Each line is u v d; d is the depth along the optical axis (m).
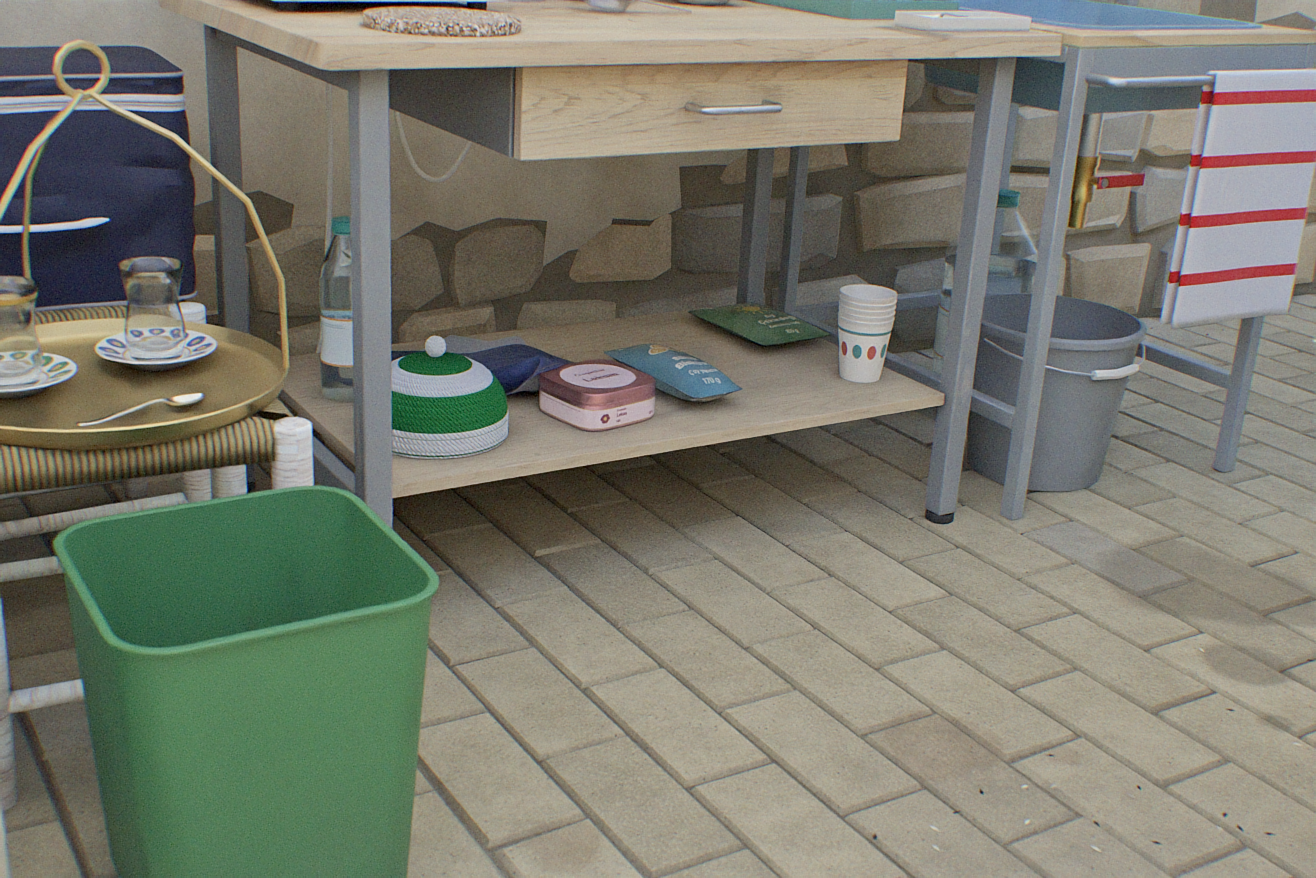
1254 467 2.268
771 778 1.418
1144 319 3.007
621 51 1.490
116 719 1.074
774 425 1.810
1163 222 2.928
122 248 1.590
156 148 1.569
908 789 1.418
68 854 1.257
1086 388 2.057
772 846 1.319
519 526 1.920
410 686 1.134
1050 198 1.880
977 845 1.337
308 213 2.045
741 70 1.605
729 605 1.747
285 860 1.131
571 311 2.309
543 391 1.784
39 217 1.537
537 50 1.443
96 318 1.576
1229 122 1.902
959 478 1.985
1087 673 1.647
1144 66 1.870
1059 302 2.237
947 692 1.585
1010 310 2.239
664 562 1.842
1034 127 2.668
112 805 1.179
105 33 1.836
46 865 1.242
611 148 1.554
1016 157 2.669
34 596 1.676
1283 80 1.932
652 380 1.785
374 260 1.460
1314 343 2.909
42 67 1.527
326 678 1.088
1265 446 2.350
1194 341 2.877
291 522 1.284
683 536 1.917
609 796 1.376
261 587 1.286
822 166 2.459
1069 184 1.870
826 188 2.500
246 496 1.257
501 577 1.781
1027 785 1.428
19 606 1.653
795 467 2.159
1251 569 1.917
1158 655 1.691
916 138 2.544
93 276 1.586
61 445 1.222
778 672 1.614
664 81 1.561
